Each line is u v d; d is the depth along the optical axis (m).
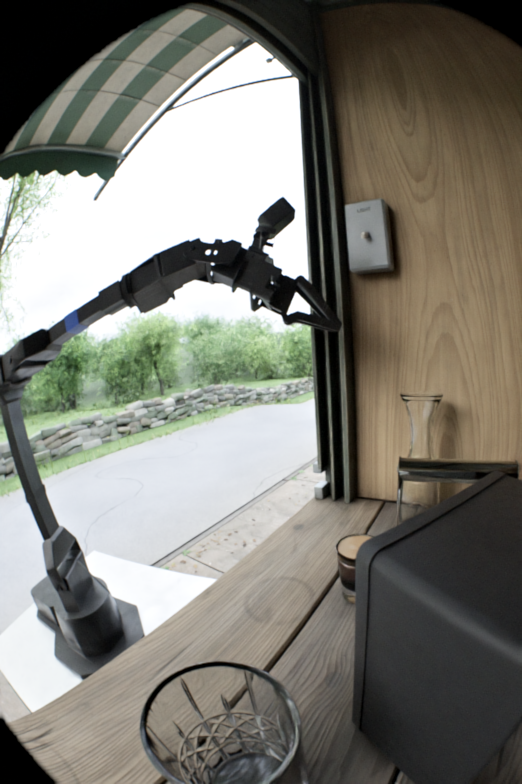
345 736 0.173
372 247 0.457
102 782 0.083
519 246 0.370
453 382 0.477
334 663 0.249
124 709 0.169
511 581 0.104
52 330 0.293
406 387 0.517
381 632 0.139
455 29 0.211
